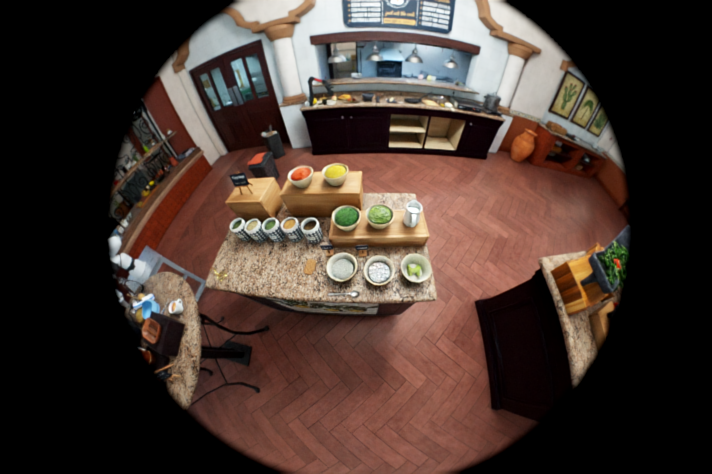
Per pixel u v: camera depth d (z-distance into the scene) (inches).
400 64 156.96
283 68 80.17
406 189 93.82
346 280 27.07
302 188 30.41
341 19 64.01
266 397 37.12
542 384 21.08
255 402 35.42
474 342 47.82
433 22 62.20
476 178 101.63
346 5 56.08
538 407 18.59
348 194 29.63
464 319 52.95
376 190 93.34
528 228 76.65
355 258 29.48
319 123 99.35
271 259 29.22
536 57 61.61
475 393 37.51
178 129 84.41
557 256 28.07
